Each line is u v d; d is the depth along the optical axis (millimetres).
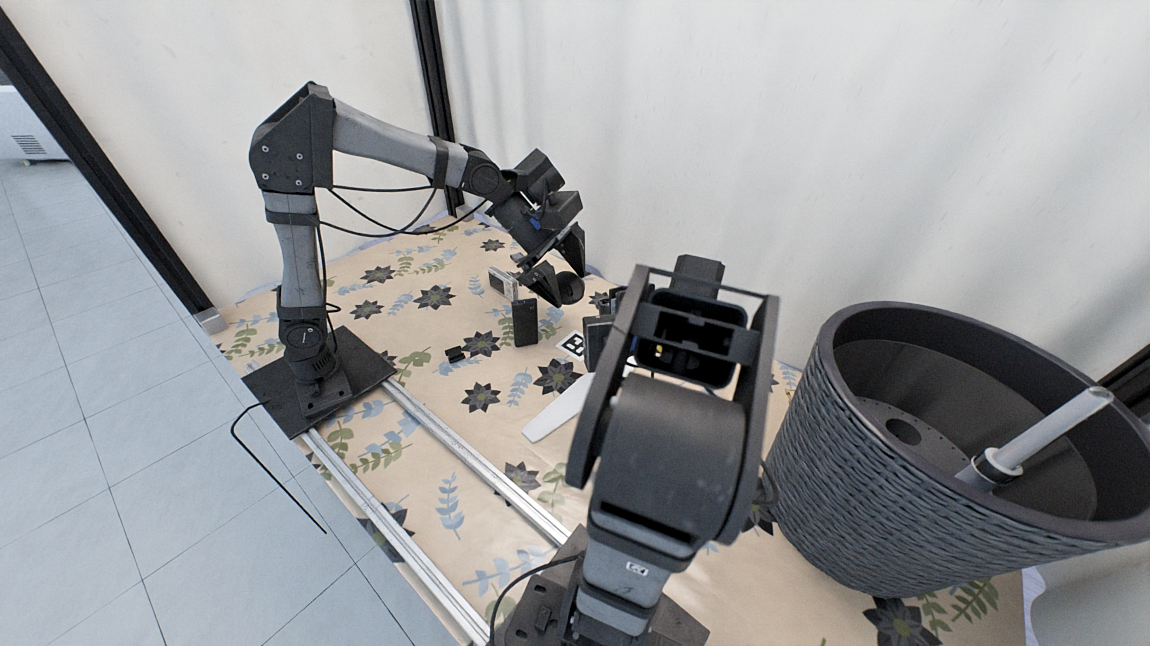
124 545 1151
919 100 505
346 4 820
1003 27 439
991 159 501
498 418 688
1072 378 436
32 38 553
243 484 1299
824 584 515
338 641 1007
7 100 2826
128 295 1992
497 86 924
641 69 700
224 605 1054
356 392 685
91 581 1082
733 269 799
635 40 679
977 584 520
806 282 703
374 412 688
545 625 436
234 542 1169
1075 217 476
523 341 810
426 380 745
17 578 1079
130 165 678
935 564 403
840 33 530
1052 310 523
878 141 548
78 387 1562
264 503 1256
